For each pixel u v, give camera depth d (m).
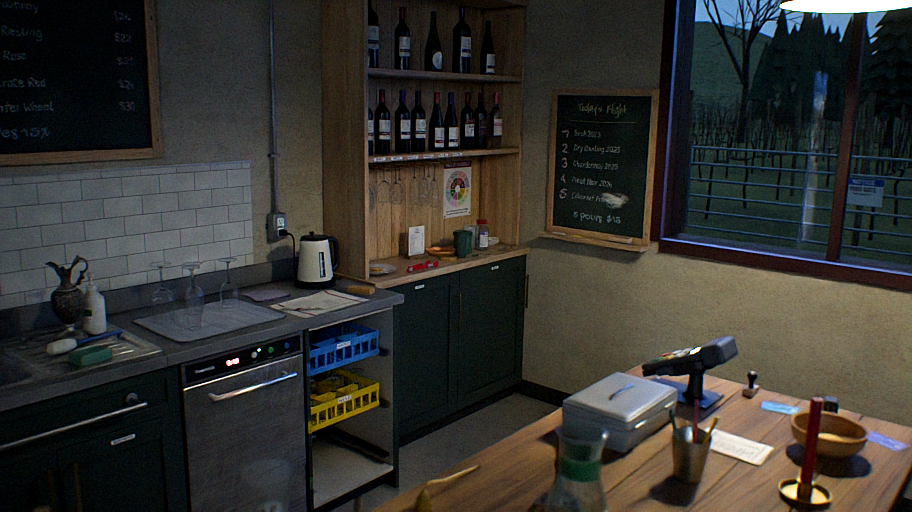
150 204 2.823
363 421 3.354
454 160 4.127
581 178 3.896
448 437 3.814
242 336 2.536
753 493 1.390
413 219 3.944
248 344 2.560
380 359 3.213
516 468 1.476
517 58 4.026
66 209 2.586
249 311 2.803
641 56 3.589
